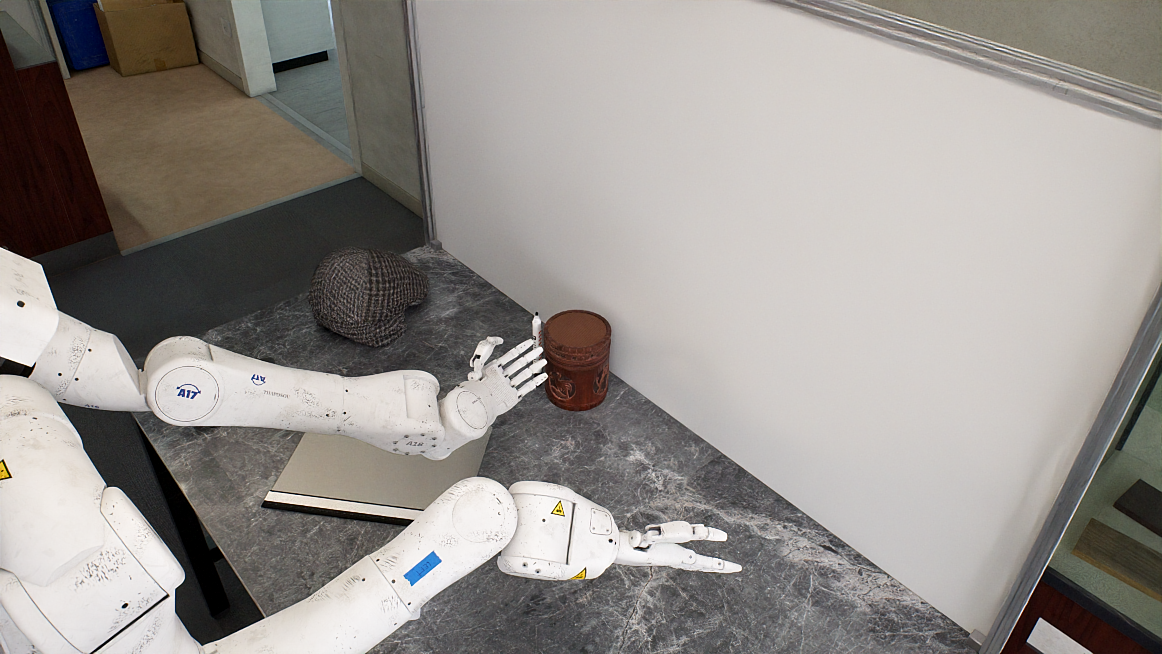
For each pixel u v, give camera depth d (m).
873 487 1.222
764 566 1.274
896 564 1.245
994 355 0.995
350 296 1.593
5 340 0.698
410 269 1.706
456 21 1.571
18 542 0.605
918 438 1.127
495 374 1.396
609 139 1.372
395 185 3.569
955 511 1.125
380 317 1.630
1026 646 1.464
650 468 1.429
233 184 3.707
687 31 1.163
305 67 4.809
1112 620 1.300
